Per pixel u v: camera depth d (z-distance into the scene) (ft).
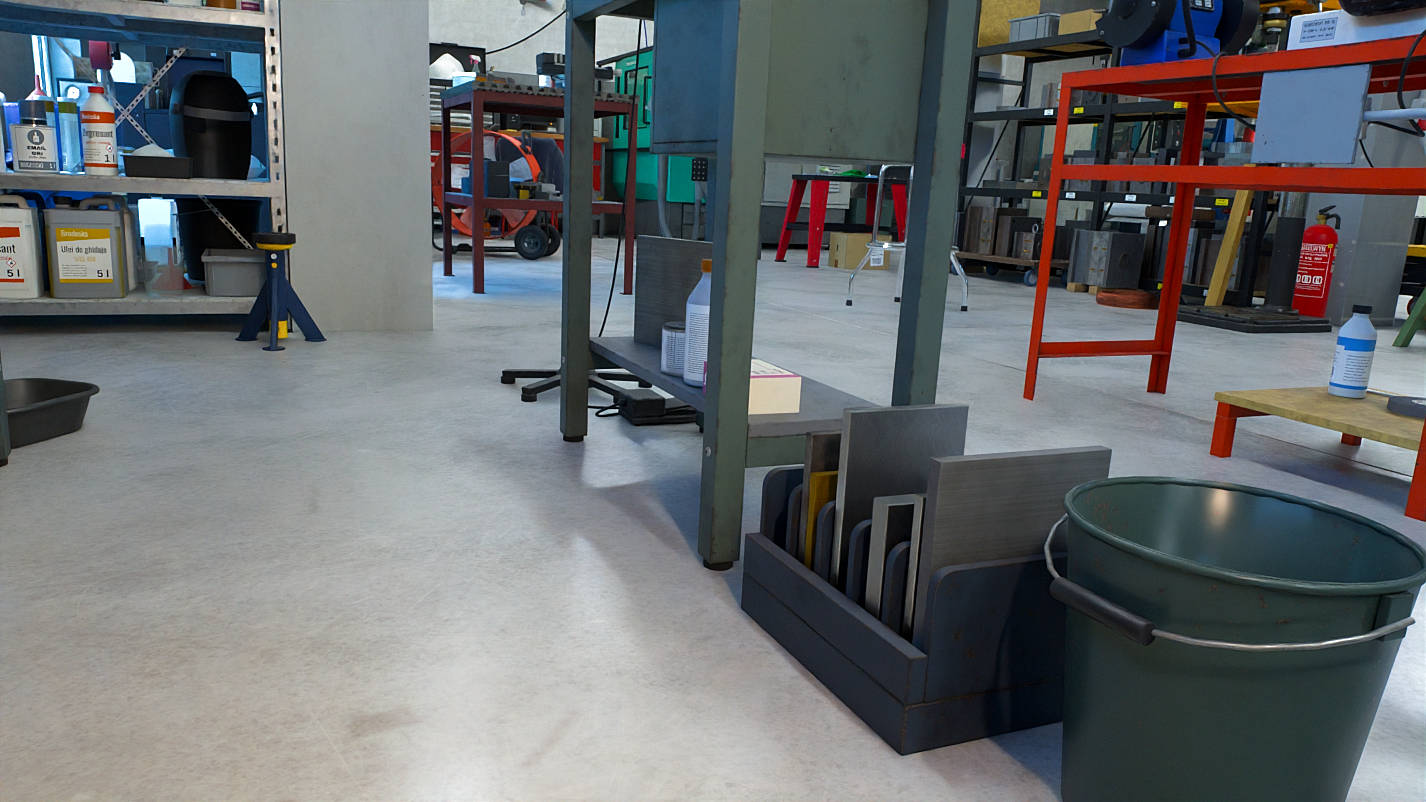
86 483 5.155
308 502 5.040
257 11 9.350
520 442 6.363
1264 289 17.396
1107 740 2.562
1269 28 13.855
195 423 6.437
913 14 4.324
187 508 4.866
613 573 4.311
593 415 7.192
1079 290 19.083
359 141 9.983
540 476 5.659
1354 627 2.234
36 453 5.623
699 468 5.974
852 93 4.292
